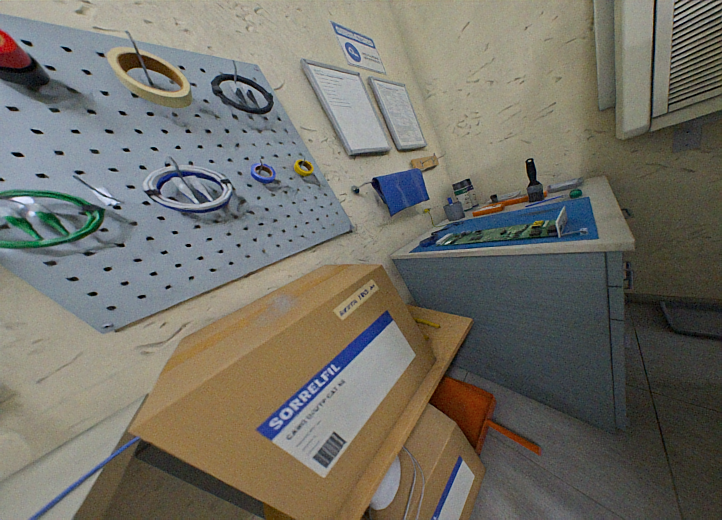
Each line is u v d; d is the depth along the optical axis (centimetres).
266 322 25.7
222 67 38.6
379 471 27.6
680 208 63.3
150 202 31.3
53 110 27.0
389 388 32.1
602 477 46.1
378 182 60.2
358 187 57.8
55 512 16.7
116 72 26.5
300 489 22.2
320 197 51.1
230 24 41.5
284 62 48.6
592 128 64.8
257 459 19.7
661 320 74.6
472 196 94.6
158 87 32.5
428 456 40.7
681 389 55.3
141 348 31.1
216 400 17.8
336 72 56.1
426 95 88.8
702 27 38.0
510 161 83.9
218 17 40.1
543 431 57.1
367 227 63.6
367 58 67.5
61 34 26.8
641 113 47.4
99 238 27.9
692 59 41.2
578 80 60.9
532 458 52.9
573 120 66.3
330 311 25.9
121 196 29.4
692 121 46.1
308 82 52.6
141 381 30.9
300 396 22.7
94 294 28.4
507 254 39.9
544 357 50.8
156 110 32.3
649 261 75.3
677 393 54.8
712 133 52.6
